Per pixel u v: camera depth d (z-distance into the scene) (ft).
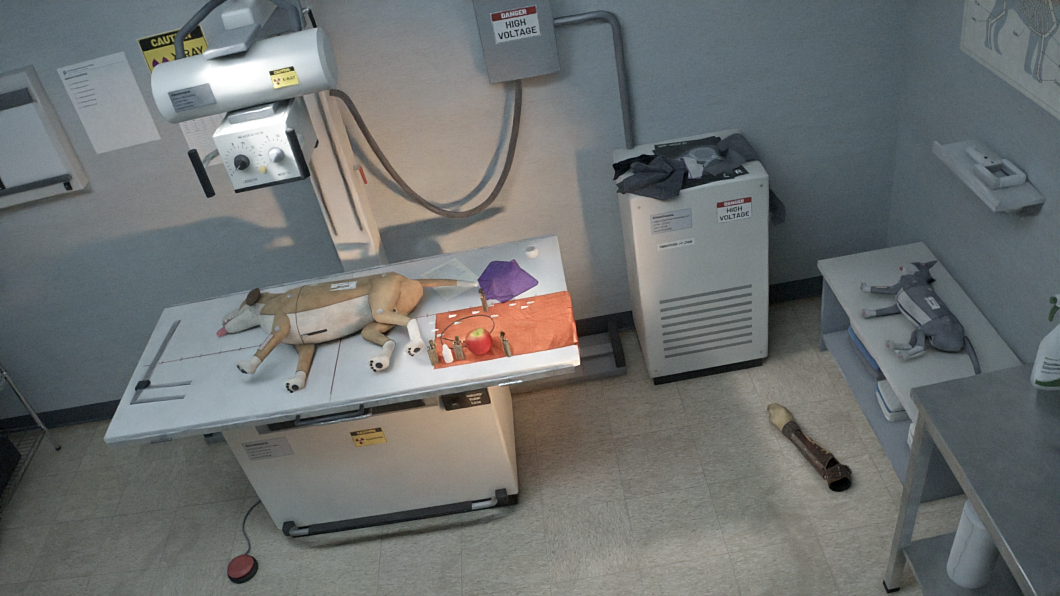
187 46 9.086
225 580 9.454
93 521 10.571
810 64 9.812
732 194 9.235
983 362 8.270
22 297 10.934
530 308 8.488
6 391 11.926
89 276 10.821
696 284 9.951
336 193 9.476
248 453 8.775
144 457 11.483
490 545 9.304
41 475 11.499
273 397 8.013
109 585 9.621
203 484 10.848
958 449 5.837
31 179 9.630
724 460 9.733
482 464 9.126
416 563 9.259
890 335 8.865
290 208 10.462
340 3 8.976
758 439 9.903
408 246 10.941
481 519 9.636
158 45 9.045
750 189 9.213
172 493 10.795
